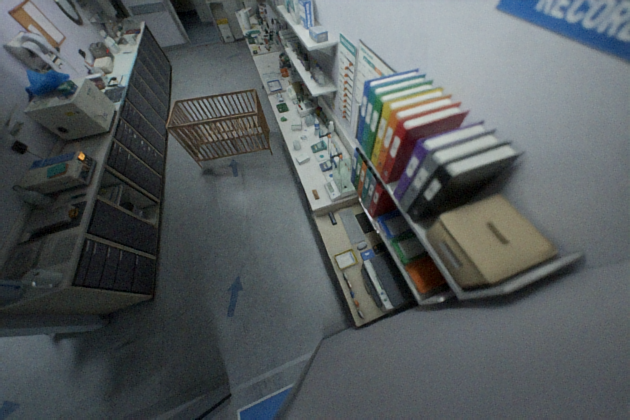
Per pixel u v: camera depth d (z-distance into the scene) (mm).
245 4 4257
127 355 1975
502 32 567
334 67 1749
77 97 2095
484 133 648
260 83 4585
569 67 470
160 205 2889
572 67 466
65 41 2795
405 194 803
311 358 1072
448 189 632
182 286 2302
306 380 695
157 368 1915
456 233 633
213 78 4765
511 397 225
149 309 2185
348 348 942
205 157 3385
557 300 436
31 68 2228
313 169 1988
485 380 274
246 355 1948
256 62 3209
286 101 2616
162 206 2888
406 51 922
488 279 560
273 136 3616
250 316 2123
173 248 2547
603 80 431
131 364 1937
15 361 1975
